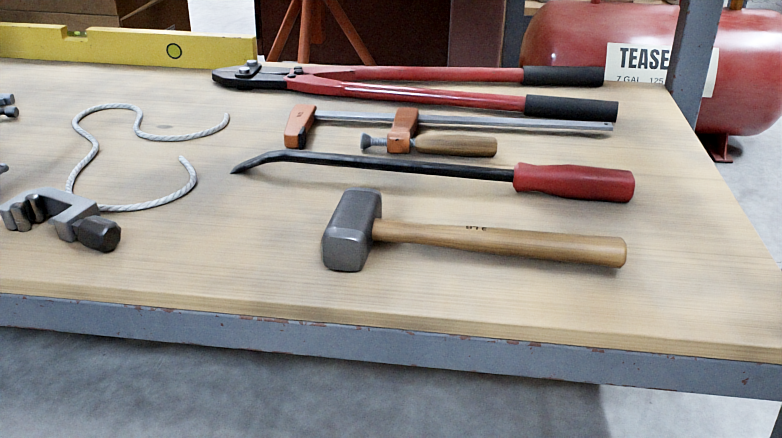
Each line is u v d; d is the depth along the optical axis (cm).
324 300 63.2
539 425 80.8
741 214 78.4
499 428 80.3
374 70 114.7
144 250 70.0
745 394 61.1
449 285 65.5
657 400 84.6
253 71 112.2
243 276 66.3
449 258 69.6
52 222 71.1
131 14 132.0
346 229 65.9
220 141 93.9
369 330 63.0
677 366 60.6
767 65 133.2
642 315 62.0
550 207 79.1
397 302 63.1
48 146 91.6
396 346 63.5
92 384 85.5
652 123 102.0
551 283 66.0
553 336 60.8
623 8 140.1
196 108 104.4
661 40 135.4
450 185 83.6
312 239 72.3
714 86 135.2
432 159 89.9
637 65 135.7
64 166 86.4
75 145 92.0
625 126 100.8
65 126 97.6
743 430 80.6
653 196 81.9
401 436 79.0
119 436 78.4
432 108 105.9
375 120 98.9
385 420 81.1
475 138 89.5
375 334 63.1
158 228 73.8
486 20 125.0
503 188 83.1
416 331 62.6
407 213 77.4
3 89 110.3
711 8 107.2
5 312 67.5
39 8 133.8
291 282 65.5
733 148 151.4
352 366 89.0
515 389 85.9
